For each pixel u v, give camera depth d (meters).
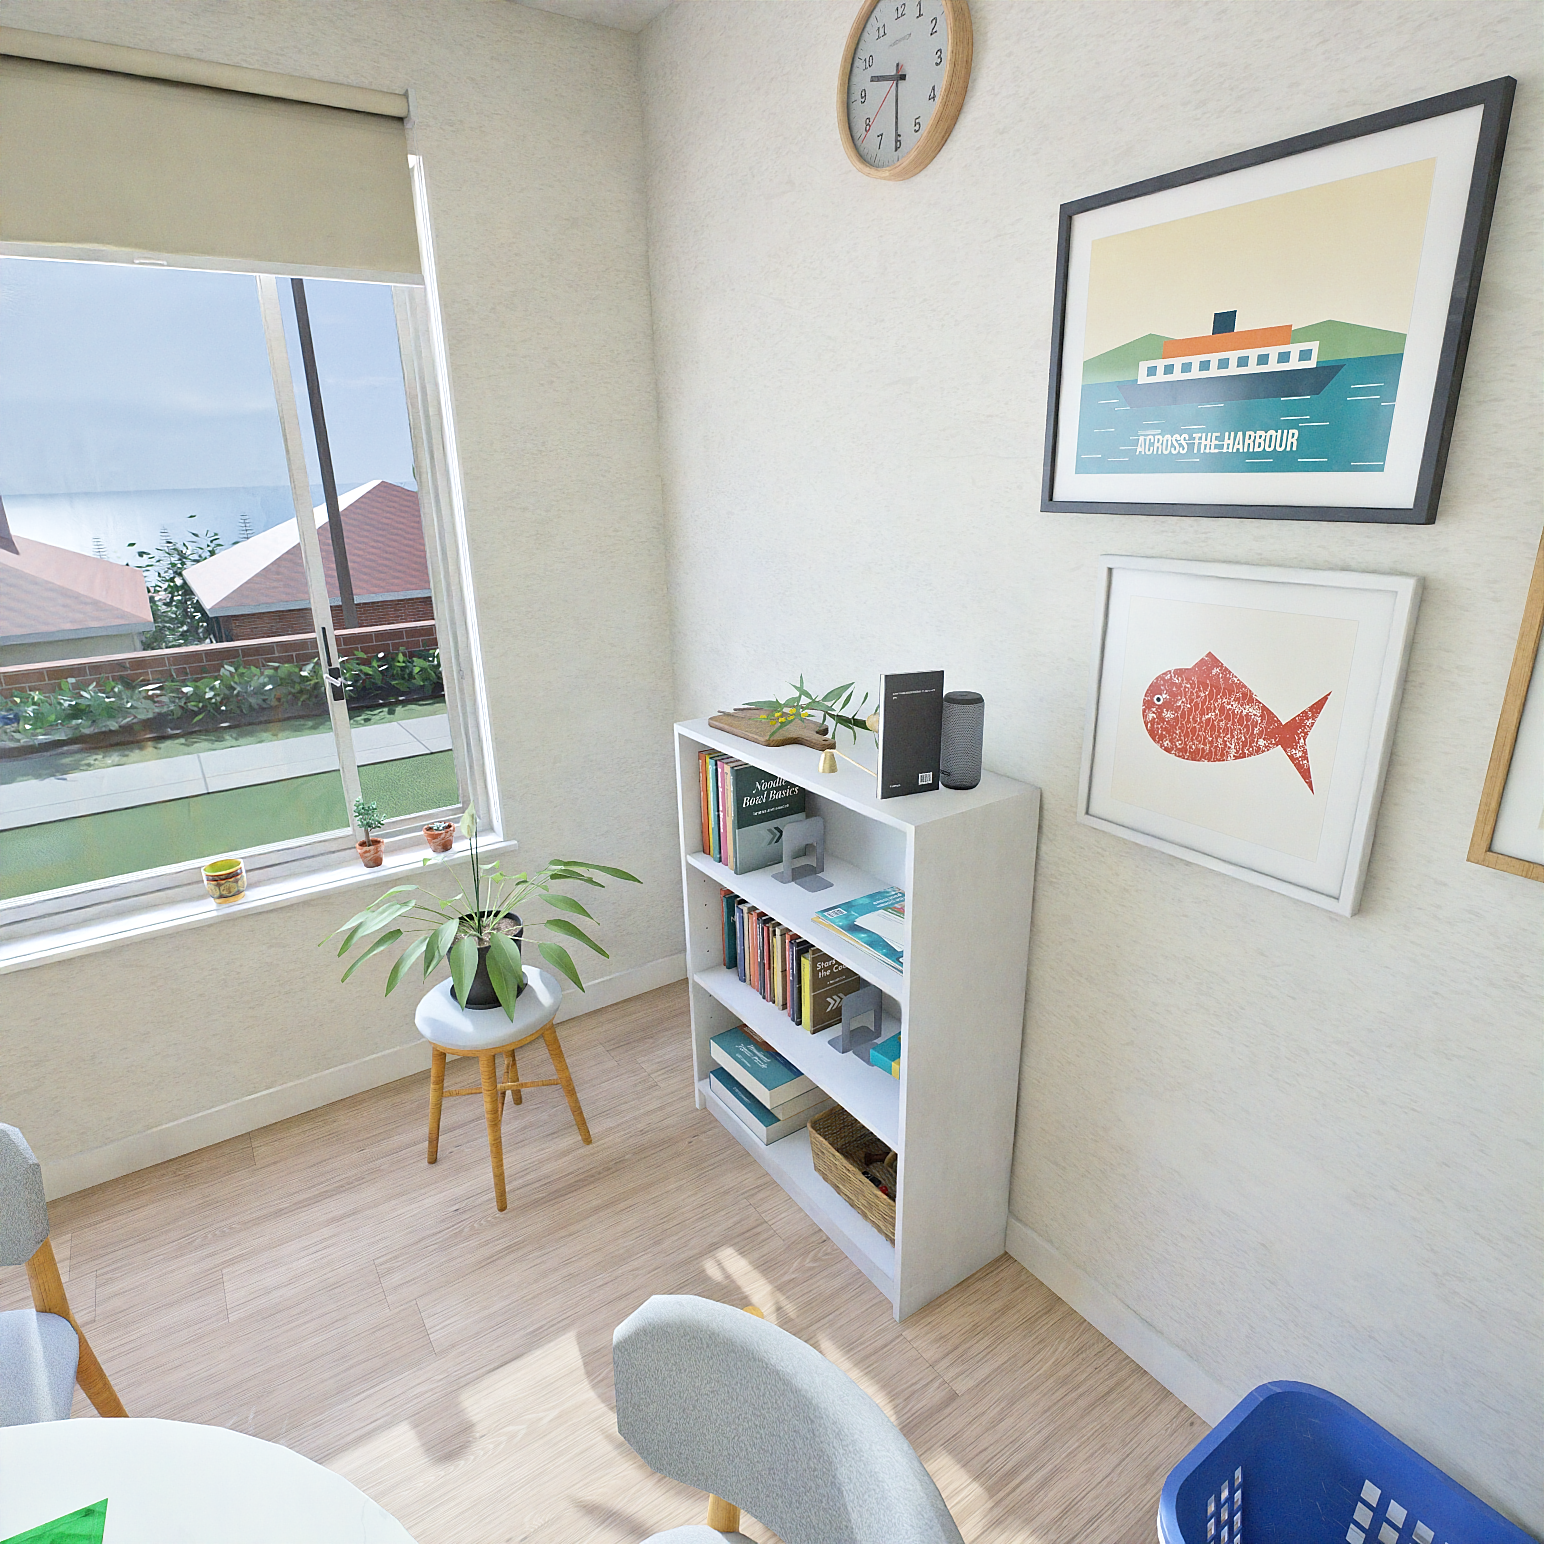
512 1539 1.433
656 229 2.332
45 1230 1.215
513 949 1.901
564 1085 2.223
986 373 1.557
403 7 1.955
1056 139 1.362
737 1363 0.884
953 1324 1.783
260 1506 0.785
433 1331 1.793
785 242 1.924
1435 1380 1.249
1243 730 1.276
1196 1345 1.586
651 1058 2.625
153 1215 2.092
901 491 1.784
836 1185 1.985
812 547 2.053
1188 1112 1.508
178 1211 2.103
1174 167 1.226
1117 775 1.465
